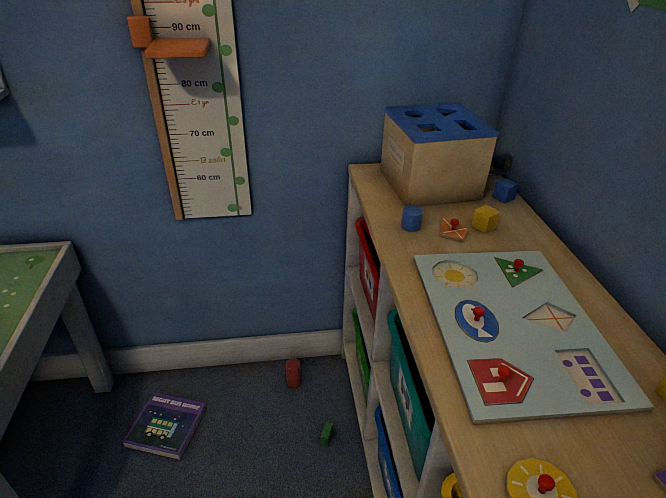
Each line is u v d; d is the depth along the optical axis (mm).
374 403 1014
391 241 793
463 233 806
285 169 1037
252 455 1133
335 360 1379
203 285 1194
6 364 769
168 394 1270
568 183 803
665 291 613
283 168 1035
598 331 617
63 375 1293
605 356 582
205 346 1302
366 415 1053
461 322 625
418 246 783
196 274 1171
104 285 1152
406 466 758
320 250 1180
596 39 710
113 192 1013
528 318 642
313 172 1051
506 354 582
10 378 778
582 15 737
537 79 874
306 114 971
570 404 524
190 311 1239
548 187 863
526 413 514
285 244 1155
